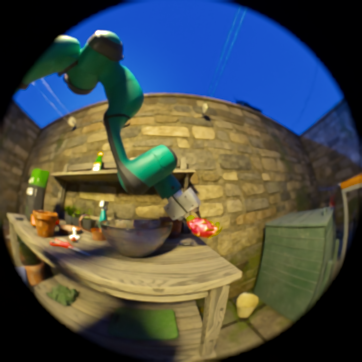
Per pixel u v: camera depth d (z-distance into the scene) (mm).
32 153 698
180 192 363
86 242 287
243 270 599
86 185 716
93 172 552
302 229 309
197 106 1152
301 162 1162
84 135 882
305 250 231
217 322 99
